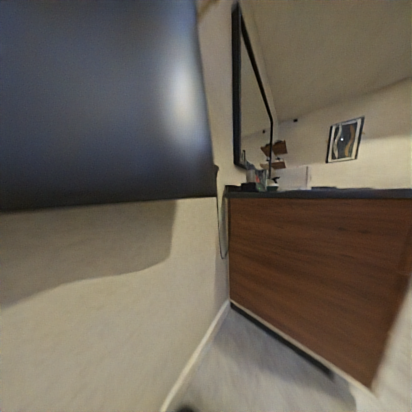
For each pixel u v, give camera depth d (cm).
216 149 42.9
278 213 36.4
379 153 119.6
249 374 38.6
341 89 113.8
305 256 33.9
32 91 8.1
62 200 9.3
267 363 40.9
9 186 7.5
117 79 11.6
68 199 9.6
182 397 34.6
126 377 22.8
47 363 14.9
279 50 80.5
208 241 42.8
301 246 34.1
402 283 24.0
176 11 15.4
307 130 150.7
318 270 32.5
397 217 22.9
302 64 90.0
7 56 7.3
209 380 37.6
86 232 16.9
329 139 138.7
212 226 44.3
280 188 127.5
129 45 12.0
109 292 19.7
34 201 8.3
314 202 30.4
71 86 9.5
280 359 41.8
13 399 13.1
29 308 13.6
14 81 7.6
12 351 12.9
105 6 10.7
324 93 117.9
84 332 17.5
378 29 71.5
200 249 39.2
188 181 17.1
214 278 48.3
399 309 24.9
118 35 11.4
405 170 112.2
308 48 79.9
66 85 9.3
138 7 12.2
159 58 13.8
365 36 74.6
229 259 52.8
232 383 36.9
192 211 34.8
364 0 60.3
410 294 65.2
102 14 10.6
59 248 15.0
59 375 15.8
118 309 20.9
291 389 35.4
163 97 14.4
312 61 88.1
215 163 41.8
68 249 15.7
